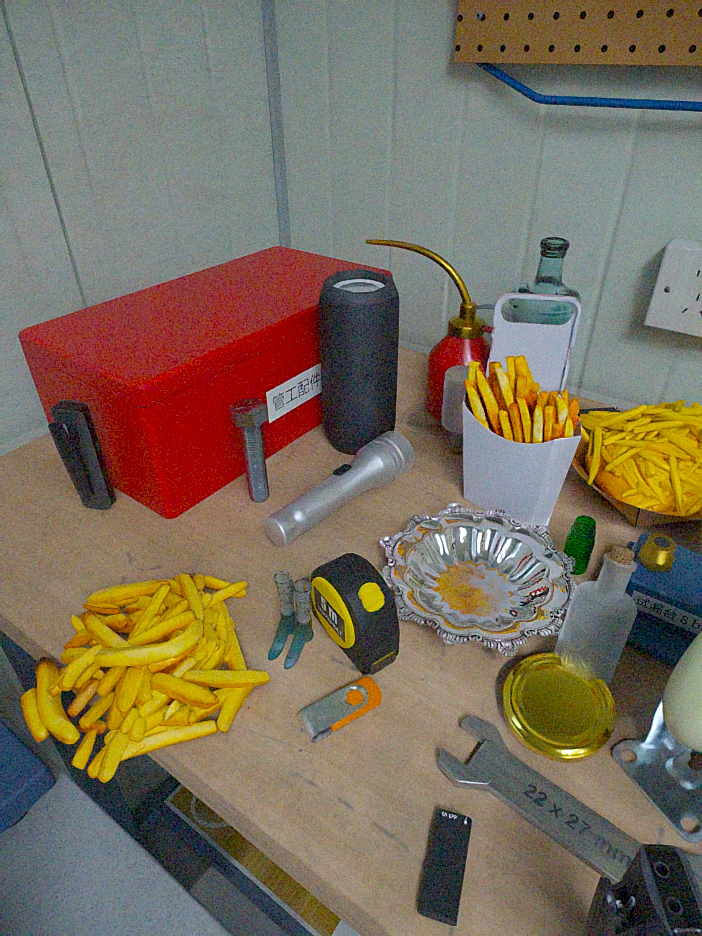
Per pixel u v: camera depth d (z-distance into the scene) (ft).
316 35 2.433
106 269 2.293
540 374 2.042
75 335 1.823
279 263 2.394
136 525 1.813
